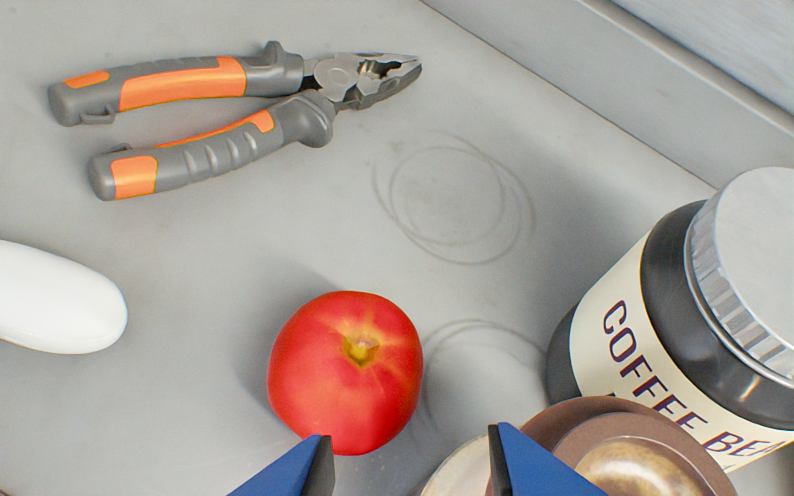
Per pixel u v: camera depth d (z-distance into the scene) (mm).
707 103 475
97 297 339
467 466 301
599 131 510
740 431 328
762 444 337
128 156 377
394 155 457
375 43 494
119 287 377
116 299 345
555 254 455
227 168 401
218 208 411
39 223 381
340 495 359
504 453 155
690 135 495
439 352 406
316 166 439
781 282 308
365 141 456
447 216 447
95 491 333
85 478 334
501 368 411
